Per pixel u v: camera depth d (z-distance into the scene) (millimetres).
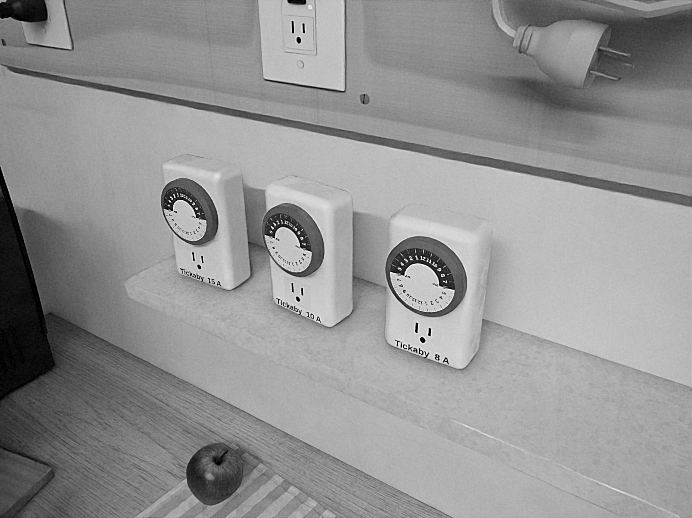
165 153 691
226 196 534
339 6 468
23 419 802
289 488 699
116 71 654
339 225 483
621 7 305
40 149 837
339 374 476
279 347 505
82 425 791
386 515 667
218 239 551
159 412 811
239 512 671
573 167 423
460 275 425
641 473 385
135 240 797
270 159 604
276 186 499
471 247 420
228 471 654
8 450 754
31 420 800
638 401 443
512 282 507
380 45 467
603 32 318
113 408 819
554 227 467
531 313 509
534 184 462
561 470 392
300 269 498
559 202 457
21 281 809
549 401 444
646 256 437
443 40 438
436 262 429
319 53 495
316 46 494
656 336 457
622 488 375
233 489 662
